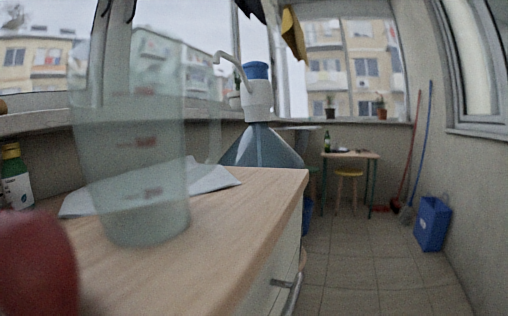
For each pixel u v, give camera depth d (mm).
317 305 813
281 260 252
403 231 1291
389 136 1830
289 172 368
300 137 1253
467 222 631
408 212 1350
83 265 103
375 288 818
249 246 142
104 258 117
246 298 146
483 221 470
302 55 1189
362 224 1562
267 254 157
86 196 217
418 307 561
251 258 128
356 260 1108
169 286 98
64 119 220
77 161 318
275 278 231
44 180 248
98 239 142
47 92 280
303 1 1955
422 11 848
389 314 609
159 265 118
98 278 94
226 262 124
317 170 1884
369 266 1015
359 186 2087
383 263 1002
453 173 872
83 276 92
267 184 301
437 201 1063
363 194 2079
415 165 1622
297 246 376
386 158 1889
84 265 103
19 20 144
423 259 888
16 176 153
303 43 1302
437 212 881
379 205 1869
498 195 369
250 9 755
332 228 1586
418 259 910
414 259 927
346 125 2037
